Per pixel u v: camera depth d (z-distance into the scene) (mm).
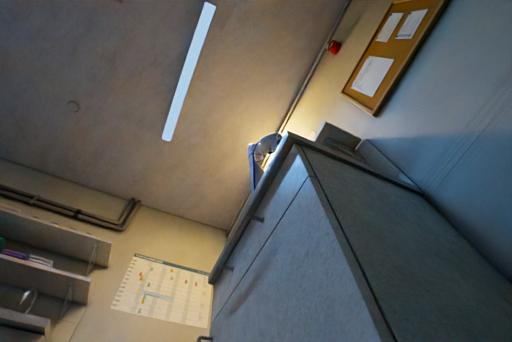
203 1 1803
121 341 1522
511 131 532
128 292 1815
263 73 2100
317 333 275
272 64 2069
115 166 2421
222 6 1830
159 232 2452
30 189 2148
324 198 396
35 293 1395
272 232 515
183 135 2318
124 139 2291
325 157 586
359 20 1540
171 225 2603
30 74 1937
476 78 660
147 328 1663
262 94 2187
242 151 2442
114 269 1918
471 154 608
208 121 2271
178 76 2059
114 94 2084
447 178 652
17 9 1703
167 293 1952
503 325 293
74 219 2119
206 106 2202
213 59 2015
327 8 1883
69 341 1391
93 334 1482
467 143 629
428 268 340
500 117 566
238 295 559
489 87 615
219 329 595
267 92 2181
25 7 1703
